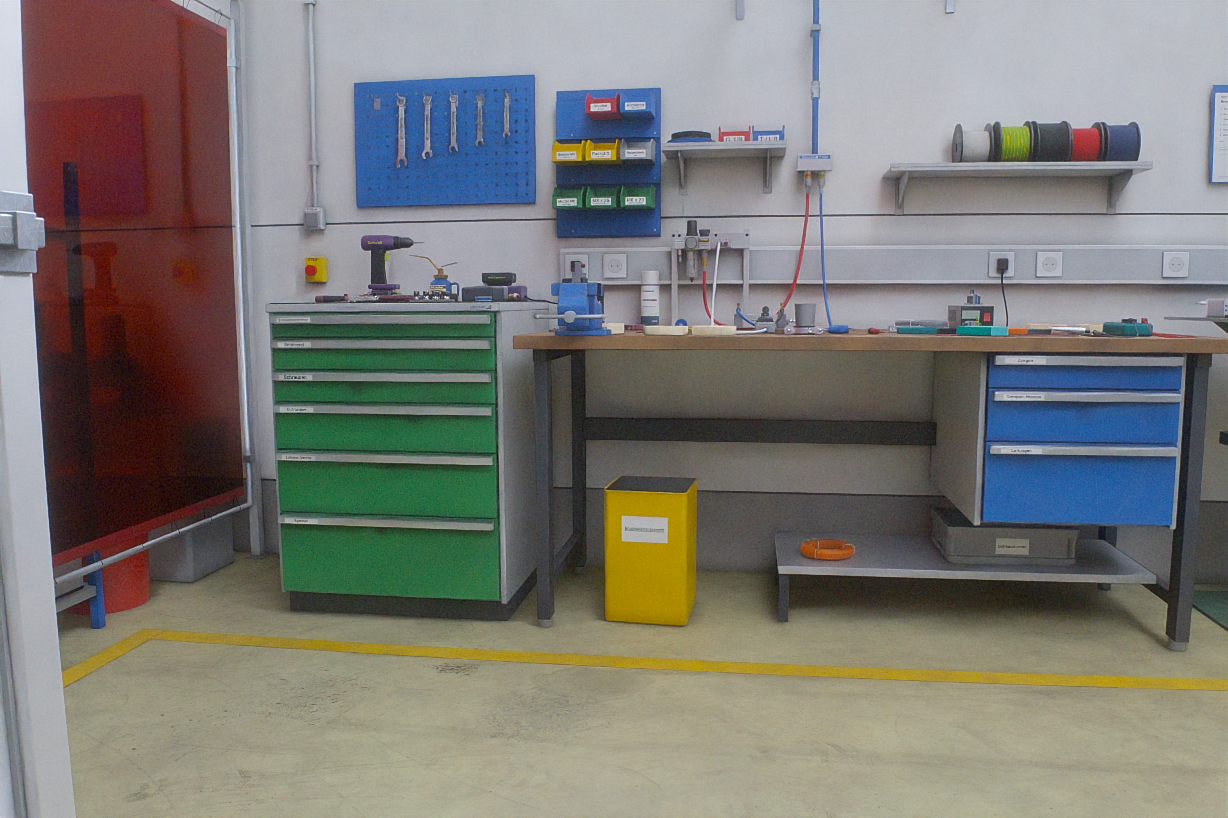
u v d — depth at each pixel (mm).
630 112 3235
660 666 2599
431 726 2227
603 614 3041
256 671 2556
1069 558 2871
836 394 3404
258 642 2776
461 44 3457
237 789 1922
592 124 3402
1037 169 3049
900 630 2870
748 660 2640
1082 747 2086
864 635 2831
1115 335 2714
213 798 1884
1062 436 2611
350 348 2885
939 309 3321
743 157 3360
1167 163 3160
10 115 688
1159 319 3219
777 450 3456
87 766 2005
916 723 2228
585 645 2764
